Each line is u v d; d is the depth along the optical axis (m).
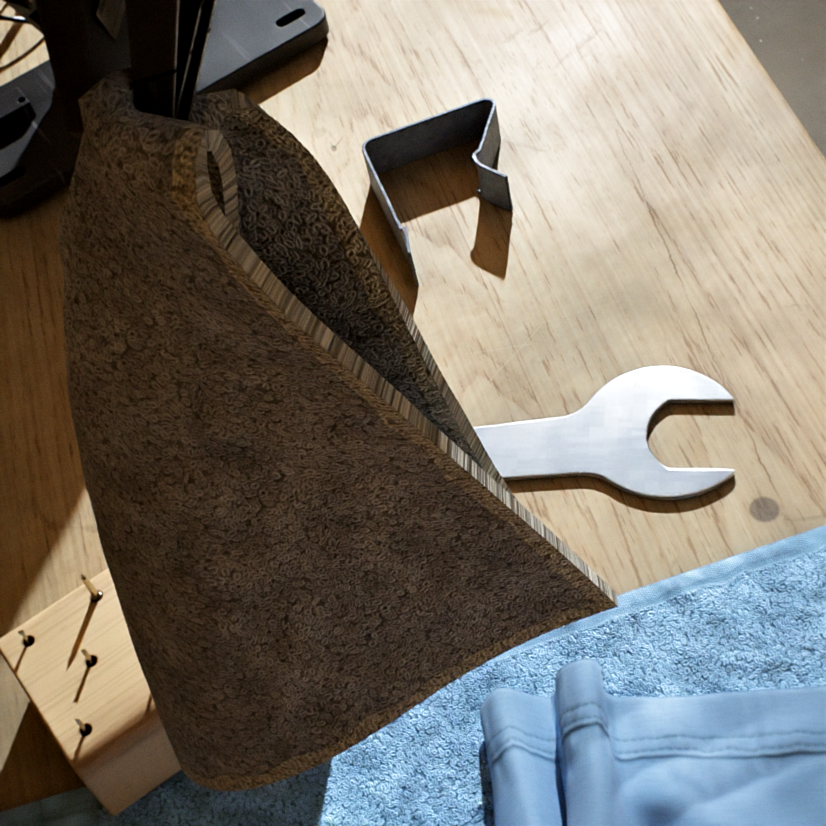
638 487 0.568
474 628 0.379
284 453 0.327
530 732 0.505
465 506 0.339
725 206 0.644
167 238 0.275
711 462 0.573
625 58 0.704
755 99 0.677
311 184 0.312
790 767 0.495
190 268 0.281
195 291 0.288
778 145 0.659
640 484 0.569
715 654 0.524
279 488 0.336
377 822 0.508
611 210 0.653
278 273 0.320
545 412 0.598
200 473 0.335
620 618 0.538
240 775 0.409
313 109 0.717
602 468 0.575
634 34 0.713
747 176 0.652
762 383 0.590
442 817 0.506
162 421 0.325
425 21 0.740
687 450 0.578
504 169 0.676
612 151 0.672
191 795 0.524
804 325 0.603
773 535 0.552
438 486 0.332
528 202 0.662
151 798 0.526
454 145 0.687
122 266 0.296
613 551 0.558
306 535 0.348
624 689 0.522
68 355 0.331
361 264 0.318
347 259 0.317
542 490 0.578
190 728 0.409
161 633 0.384
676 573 0.549
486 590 0.368
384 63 0.727
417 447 0.319
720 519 0.559
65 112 0.285
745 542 0.552
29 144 0.713
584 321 0.621
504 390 0.607
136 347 0.311
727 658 0.523
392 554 0.354
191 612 0.371
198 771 0.424
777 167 0.652
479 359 0.618
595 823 0.460
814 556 0.540
